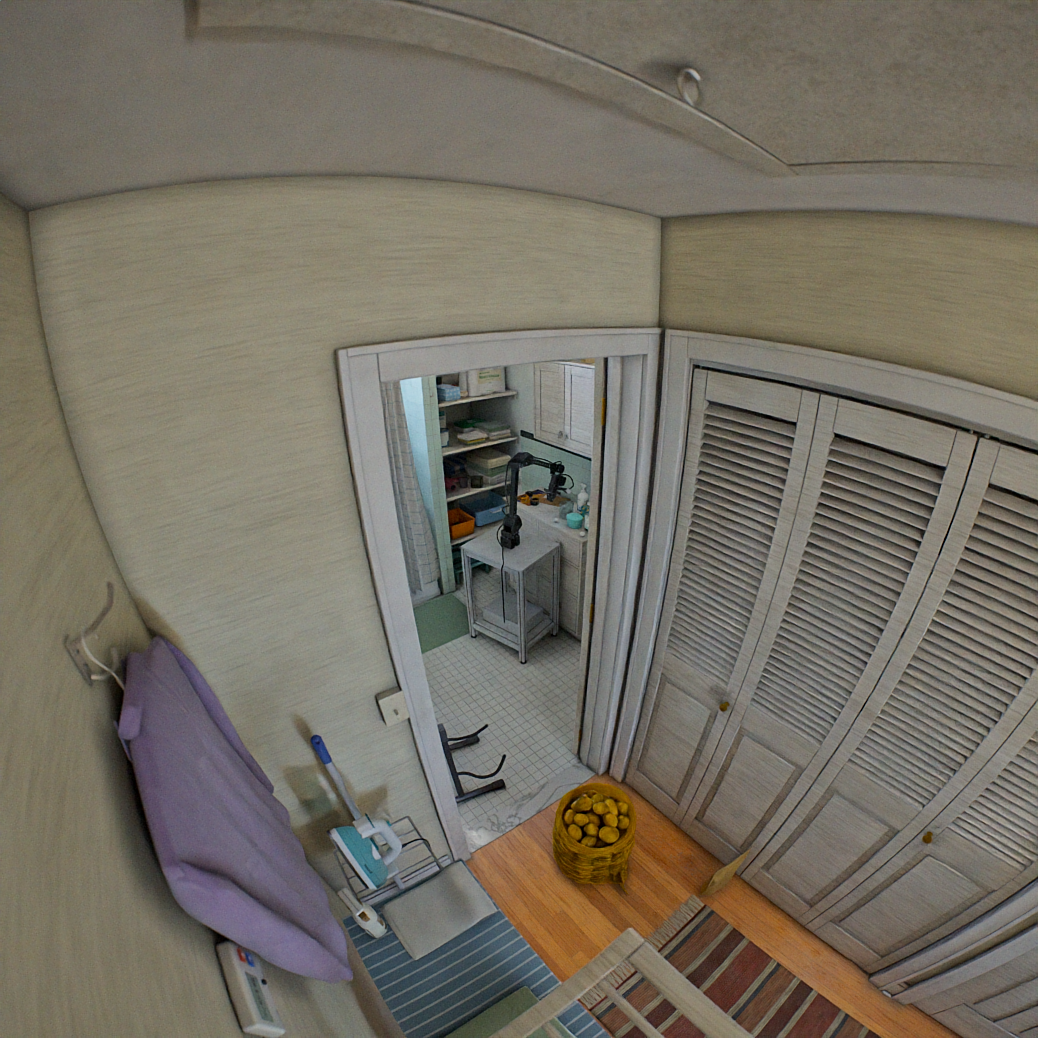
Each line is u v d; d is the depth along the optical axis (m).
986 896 0.696
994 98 0.187
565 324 1.062
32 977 0.107
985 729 0.738
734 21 0.214
